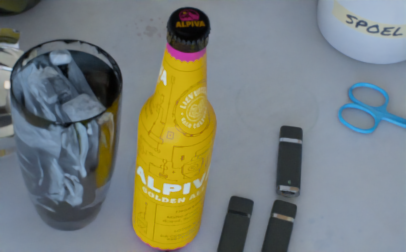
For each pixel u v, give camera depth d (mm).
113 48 920
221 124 877
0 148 797
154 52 922
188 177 716
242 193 833
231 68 919
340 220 826
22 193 812
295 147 857
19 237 786
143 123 694
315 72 926
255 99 898
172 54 641
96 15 944
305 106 899
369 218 830
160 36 935
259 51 935
